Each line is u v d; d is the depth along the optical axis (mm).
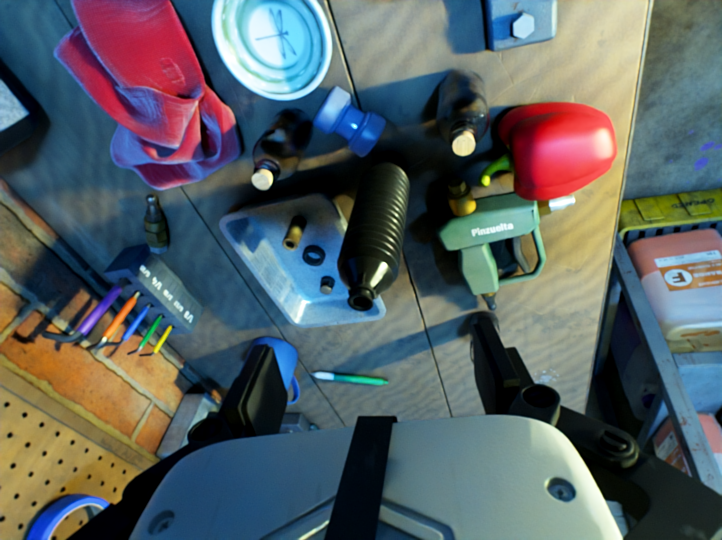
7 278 498
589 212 425
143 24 324
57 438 511
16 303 505
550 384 664
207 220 504
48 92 407
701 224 1261
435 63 342
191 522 84
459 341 613
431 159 406
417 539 74
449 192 409
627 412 1543
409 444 94
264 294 593
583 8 301
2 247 496
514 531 73
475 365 167
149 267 545
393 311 582
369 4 318
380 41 336
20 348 504
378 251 296
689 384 965
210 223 507
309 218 477
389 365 685
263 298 600
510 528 74
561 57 326
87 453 547
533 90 347
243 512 84
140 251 536
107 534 107
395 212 338
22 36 369
